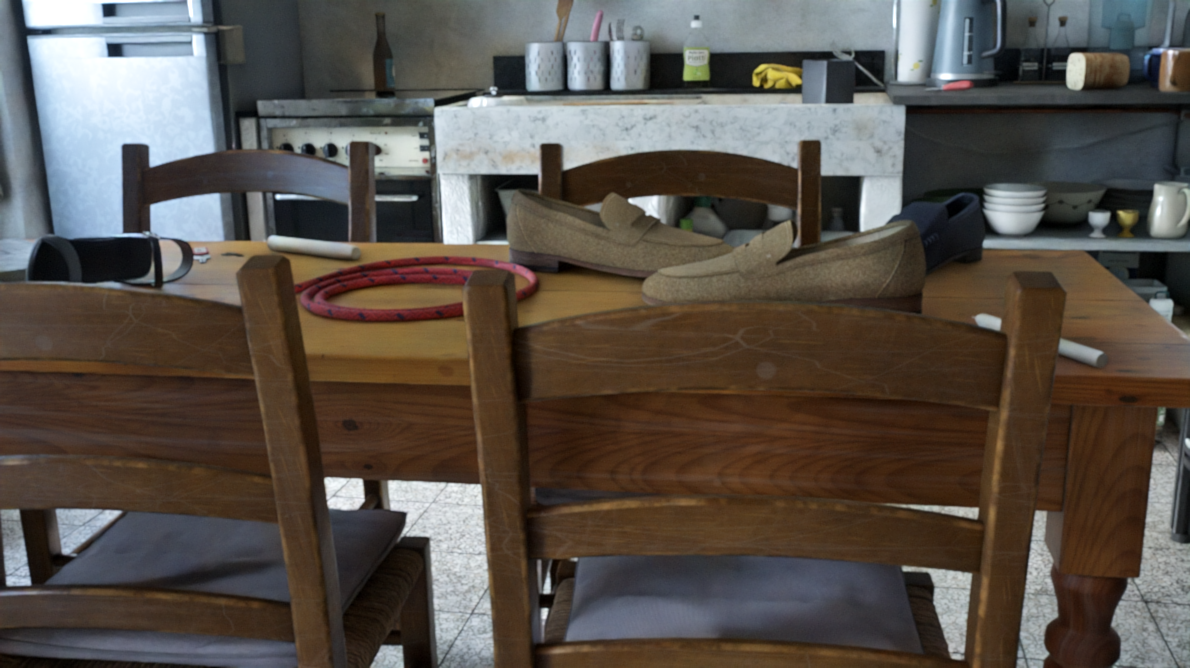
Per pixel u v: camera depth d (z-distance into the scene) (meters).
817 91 3.089
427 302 1.333
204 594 1.084
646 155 1.834
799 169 1.784
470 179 3.100
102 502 1.044
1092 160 3.309
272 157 1.969
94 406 1.229
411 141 3.158
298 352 0.996
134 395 1.218
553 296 1.348
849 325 0.843
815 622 1.144
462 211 3.119
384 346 1.155
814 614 1.160
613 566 1.282
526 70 3.454
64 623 1.095
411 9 3.587
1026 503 0.895
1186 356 1.064
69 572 1.294
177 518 1.413
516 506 0.946
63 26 3.150
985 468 0.919
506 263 1.487
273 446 1.014
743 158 1.815
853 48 3.360
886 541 0.919
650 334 0.864
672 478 1.140
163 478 1.033
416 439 1.176
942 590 2.291
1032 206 2.865
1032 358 0.844
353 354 1.129
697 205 3.279
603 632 1.152
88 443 1.242
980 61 3.027
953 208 1.509
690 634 1.135
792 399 1.099
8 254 1.570
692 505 0.920
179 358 0.986
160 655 1.164
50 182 3.290
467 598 2.302
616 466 1.147
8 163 3.231
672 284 1.245
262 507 1.050
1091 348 1.043
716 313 0.847
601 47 3.390
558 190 1.821
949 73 3.048
